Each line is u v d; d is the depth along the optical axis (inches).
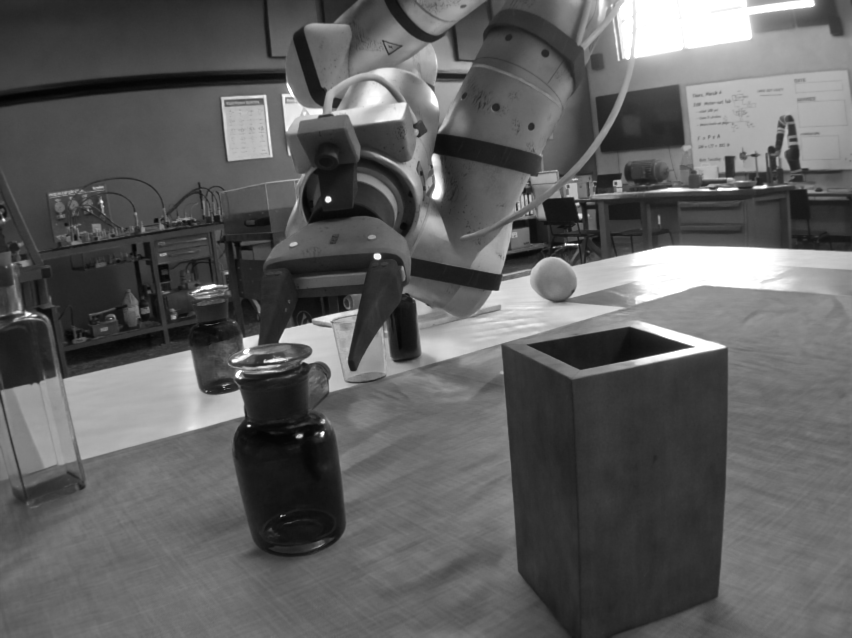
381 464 19.72
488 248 27.61
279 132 286.98
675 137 361.38
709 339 29.17
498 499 16.69
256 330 232.46
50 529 16.68
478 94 26.30
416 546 14.82
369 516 16.51
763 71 314.50
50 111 228.27
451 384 26.99
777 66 307.59
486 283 27.49
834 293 35.70
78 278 242.11
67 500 18.63
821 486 14.62
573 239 367.95
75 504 18.33
